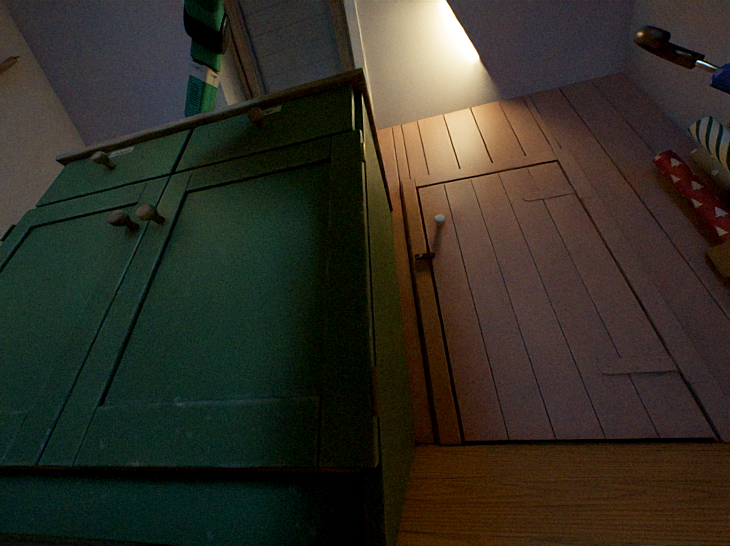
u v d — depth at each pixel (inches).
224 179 17.58
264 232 14.67
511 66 39.18
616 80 37.44
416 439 23.01
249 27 47.65
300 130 18.23
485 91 40.82
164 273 14.99
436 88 41.37
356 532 8.99
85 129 50.44
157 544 10.20
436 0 37.08
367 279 11.55
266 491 10.16
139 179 20.23
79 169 23.58
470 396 23.11
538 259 27.41
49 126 46.75
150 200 18.48
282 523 9.58
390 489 9.60
